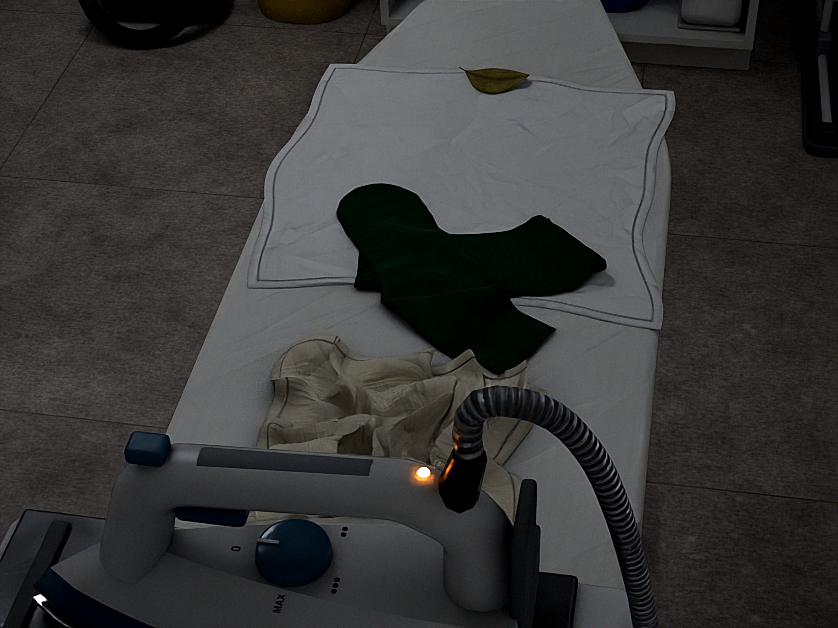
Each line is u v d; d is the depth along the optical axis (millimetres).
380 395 1192
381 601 739
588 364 1221
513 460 1144
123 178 2924
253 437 1169
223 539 772
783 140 2960
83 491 2309
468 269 1303
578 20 1630
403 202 1385
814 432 2362
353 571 754
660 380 2459
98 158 2977
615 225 1356
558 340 1244
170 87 3166
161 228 2801
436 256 1318
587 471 695
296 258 1333
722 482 2288
